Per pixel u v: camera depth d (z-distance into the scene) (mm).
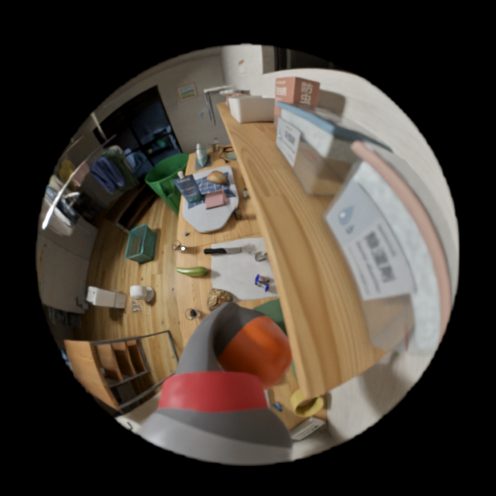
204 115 1521
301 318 91
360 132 54
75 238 1289
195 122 1605
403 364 69
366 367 64
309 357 78
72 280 1132
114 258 1642
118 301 1215
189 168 949
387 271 56
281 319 488
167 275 1477
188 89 934
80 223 1419
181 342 1169
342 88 67
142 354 1062
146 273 1503
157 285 1433
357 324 83
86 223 1604
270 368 130
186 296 547
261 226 138
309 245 113
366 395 122
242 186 791
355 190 67
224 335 169
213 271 585
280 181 149
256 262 590
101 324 1194
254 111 235
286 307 98
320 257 108
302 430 215
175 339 1181
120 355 847
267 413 55
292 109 87
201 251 629
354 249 85
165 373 1005
